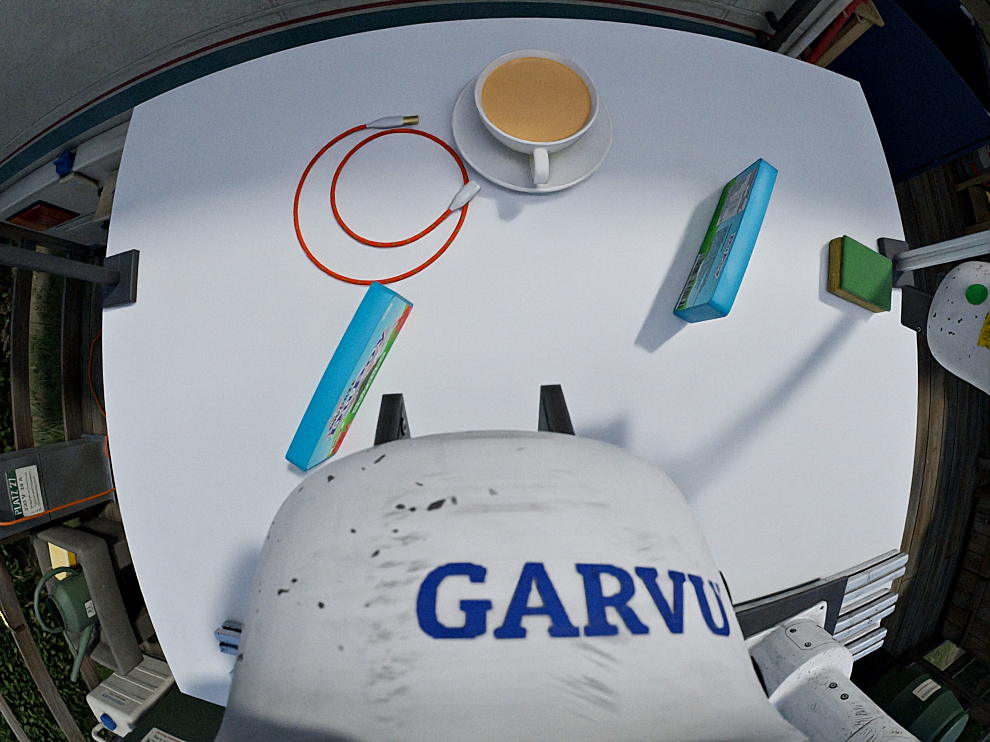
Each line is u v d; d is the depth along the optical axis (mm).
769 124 381
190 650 392
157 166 387
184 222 387
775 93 380
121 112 630
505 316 385
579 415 386
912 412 382
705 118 382
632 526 50
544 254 385
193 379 388
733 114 381
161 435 389
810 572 385
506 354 386
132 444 390
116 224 388
